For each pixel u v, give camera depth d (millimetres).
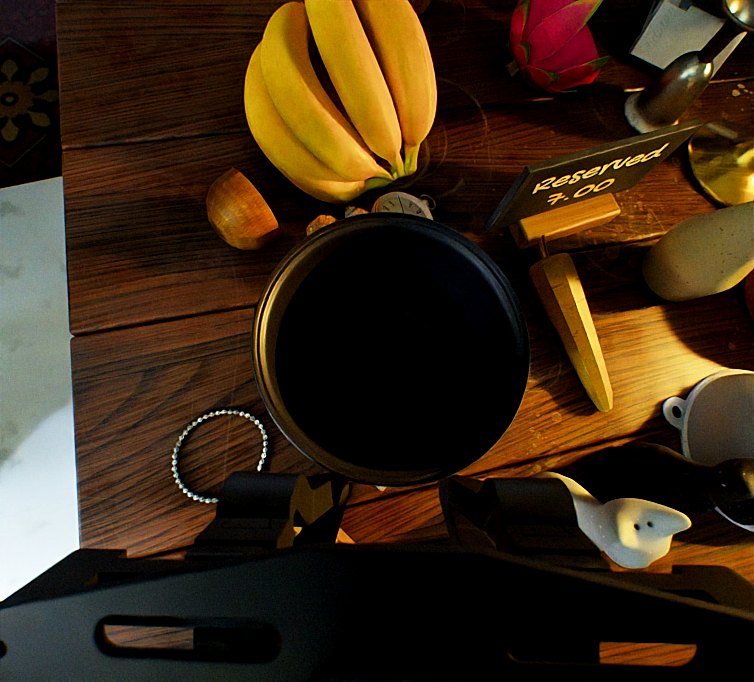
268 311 175
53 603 76
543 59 365
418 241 199
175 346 311
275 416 162
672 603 73
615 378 344
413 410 258
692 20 401
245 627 90
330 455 163
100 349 305
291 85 299
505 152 392
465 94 405
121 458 287
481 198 375
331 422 250
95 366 301
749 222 287
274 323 185
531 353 341
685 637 87
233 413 300
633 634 87
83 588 78
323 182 330
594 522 228
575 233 376
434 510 301
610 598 73
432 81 304
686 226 327
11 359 396
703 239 311
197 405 302
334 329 266
